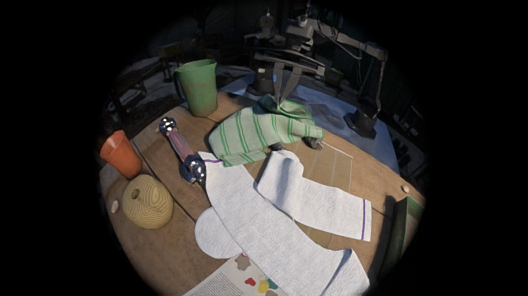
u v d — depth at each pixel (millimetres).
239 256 173
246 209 213
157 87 2302
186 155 246
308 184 251
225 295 132
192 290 128
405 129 1966
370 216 210
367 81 1867
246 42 381
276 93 262
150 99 1923
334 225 200
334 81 2464
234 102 421
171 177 244
